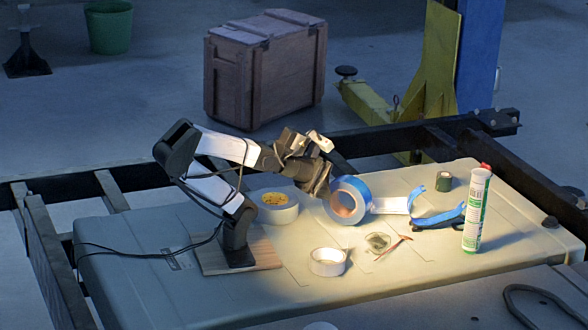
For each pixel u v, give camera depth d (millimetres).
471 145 3329
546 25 6501
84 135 4609
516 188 3122
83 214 3929
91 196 3198
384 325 2329
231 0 6686
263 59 4616
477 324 2348
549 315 2395
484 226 2796
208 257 2552
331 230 2734
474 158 3323
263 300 2413
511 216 2865
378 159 4512
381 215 2824
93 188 3189
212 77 4700
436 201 2916
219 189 2476
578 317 2371
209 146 2409
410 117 4487
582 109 5180
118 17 5501
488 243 2711
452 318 2367
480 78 4285
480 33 4185
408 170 3097
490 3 4142
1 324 3233
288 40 4716
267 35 4595
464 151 3409
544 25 6499
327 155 3343
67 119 4767
